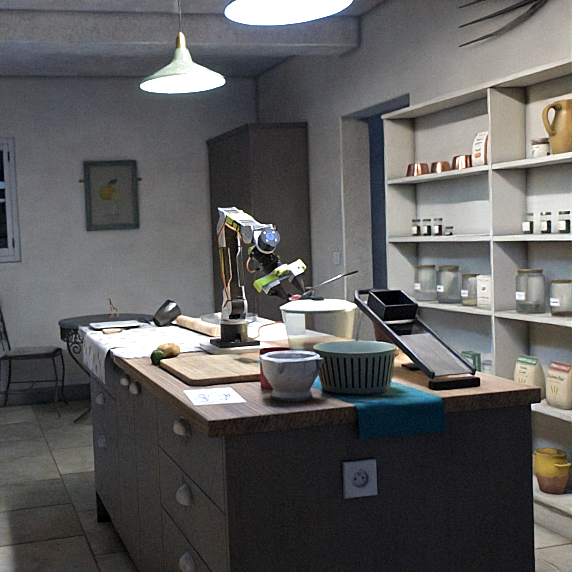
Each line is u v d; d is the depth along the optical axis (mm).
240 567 1695
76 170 6183
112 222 6256
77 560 3150
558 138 3080
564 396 3162
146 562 2543
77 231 6206
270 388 1938
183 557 2010
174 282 6410
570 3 3187
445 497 1804
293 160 5587
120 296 6310
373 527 1765
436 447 1793
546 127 3089
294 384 1787
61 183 6160
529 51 3424
